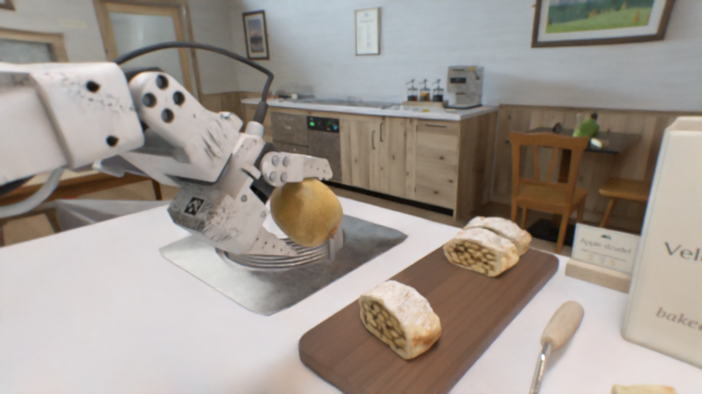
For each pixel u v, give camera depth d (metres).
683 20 2.738
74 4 4.598
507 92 3.576
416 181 3.630
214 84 5.958
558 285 0.538
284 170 0.256
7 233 3.504
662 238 0.386
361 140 3.943
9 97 0.135
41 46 4.588
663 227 0.383
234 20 5.881
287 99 4.582
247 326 0.472
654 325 0.411
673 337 0.404
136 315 0.501
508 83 3.551
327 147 4.294
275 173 0.248
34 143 0.141
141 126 0.181
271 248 0.278
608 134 2.998
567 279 0.552
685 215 0.371
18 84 0.143
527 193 2.702
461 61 3.780
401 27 4.105
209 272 0.591
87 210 1.913
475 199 3.694
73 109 0.145
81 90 0.147
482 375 0.391
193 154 0.192
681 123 0.428
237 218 0.235
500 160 3.759
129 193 4.486
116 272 0.606
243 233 0.241
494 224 0.569
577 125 3.108
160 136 0.203
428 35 3.932
